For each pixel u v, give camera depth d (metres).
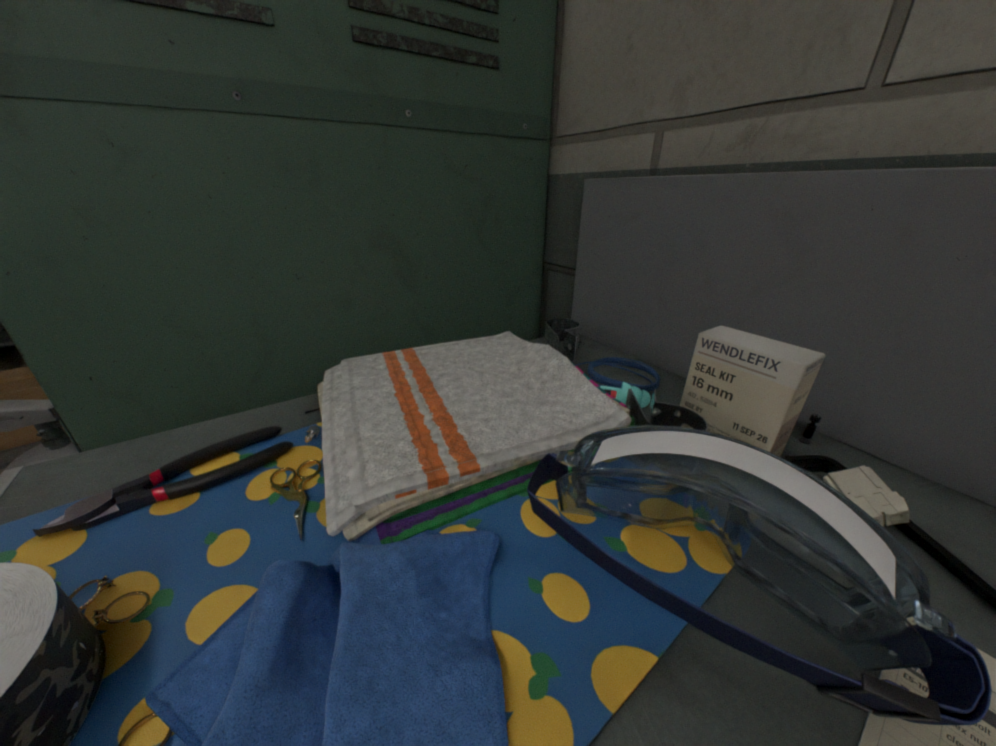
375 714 0.150
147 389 0.427
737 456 0.182
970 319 0.264
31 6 0.287
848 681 0.147
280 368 0.500
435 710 0.155
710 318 0.429
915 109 0.274
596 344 0.583
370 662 0.163
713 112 0.391
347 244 0.487
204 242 0.405
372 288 0.527
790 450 0.341
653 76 0.434
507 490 0.284
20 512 0.271
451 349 0.486
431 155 0.502
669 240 0.448
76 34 0.305
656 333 0.496
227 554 0.237
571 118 0.552
